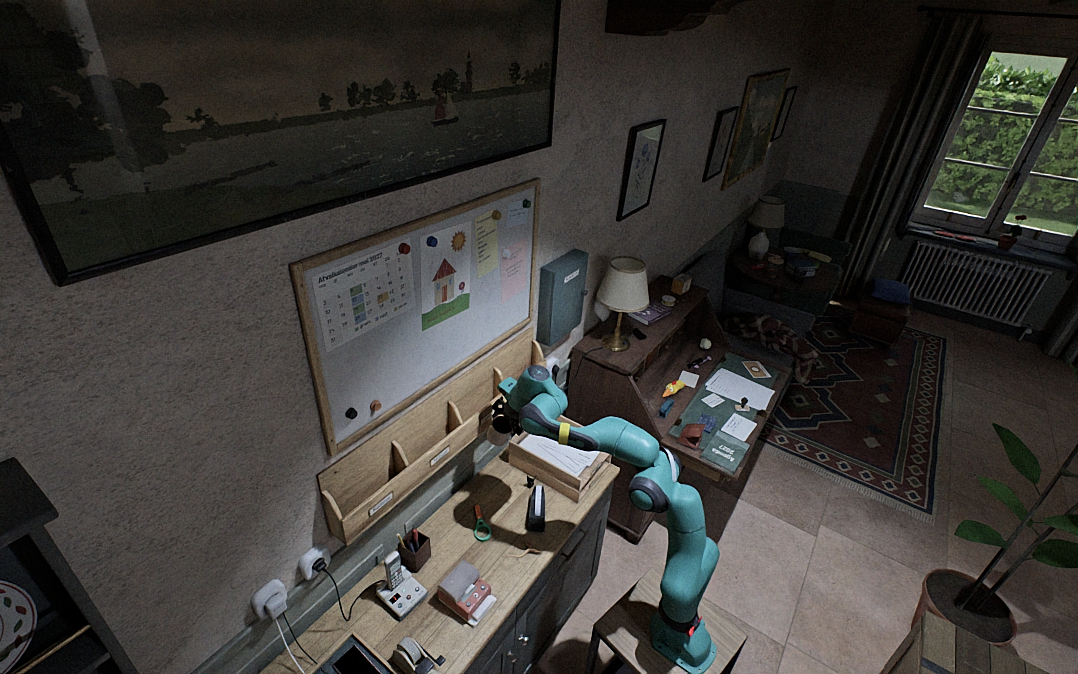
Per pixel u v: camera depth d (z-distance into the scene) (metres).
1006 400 4.115
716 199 3.772
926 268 5.076
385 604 1.651
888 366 4.416
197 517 1.184
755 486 3.219
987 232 4.926
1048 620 2.594
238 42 0.919
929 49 4.346
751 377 2.881
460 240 1.590
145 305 0.950
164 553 1.147
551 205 1.970
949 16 4.377
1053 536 3.029
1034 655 2.444
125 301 0.922
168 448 1.075
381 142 1.235
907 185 4.782
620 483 2.682
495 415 1.891
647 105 2.349
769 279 4.003
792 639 2.442
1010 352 4.732
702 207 3.558
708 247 3.976
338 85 1.099
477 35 1.368
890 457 3.493
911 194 5.003
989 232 4.917
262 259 1.104
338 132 1.135
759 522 2.993
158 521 1.111
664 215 3.004
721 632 1.818
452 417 1.841
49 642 0.961
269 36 0.957
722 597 2.597
